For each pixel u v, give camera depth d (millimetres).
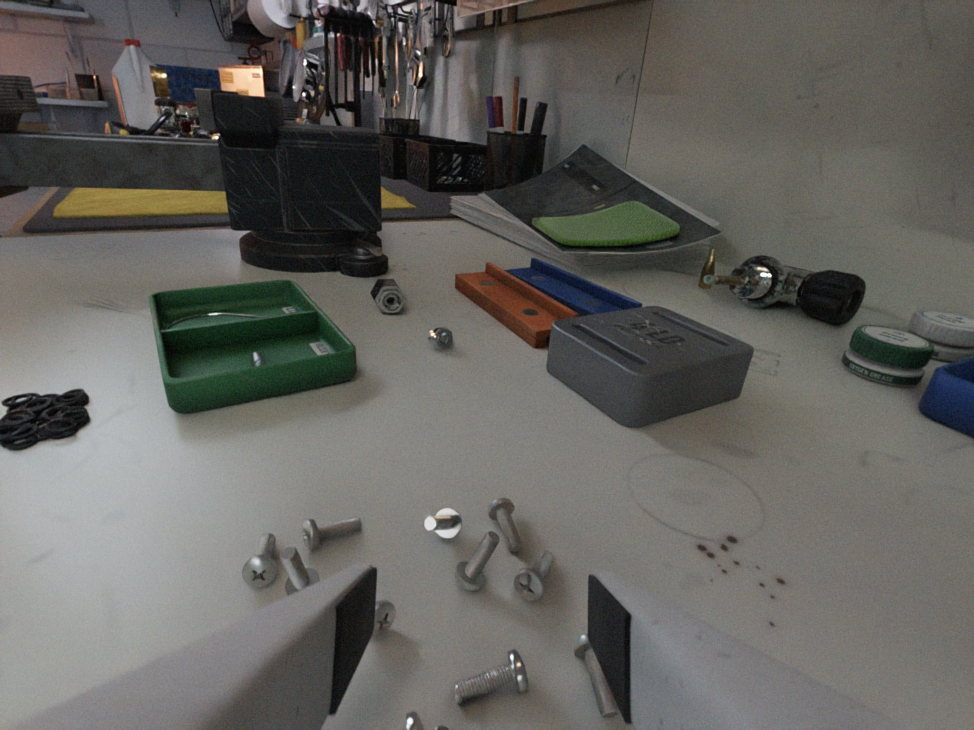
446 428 234
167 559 159
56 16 2083
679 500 200
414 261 483
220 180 411
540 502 194
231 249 479
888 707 132
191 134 1230
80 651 132
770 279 403
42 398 227
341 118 1645
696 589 162
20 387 242
